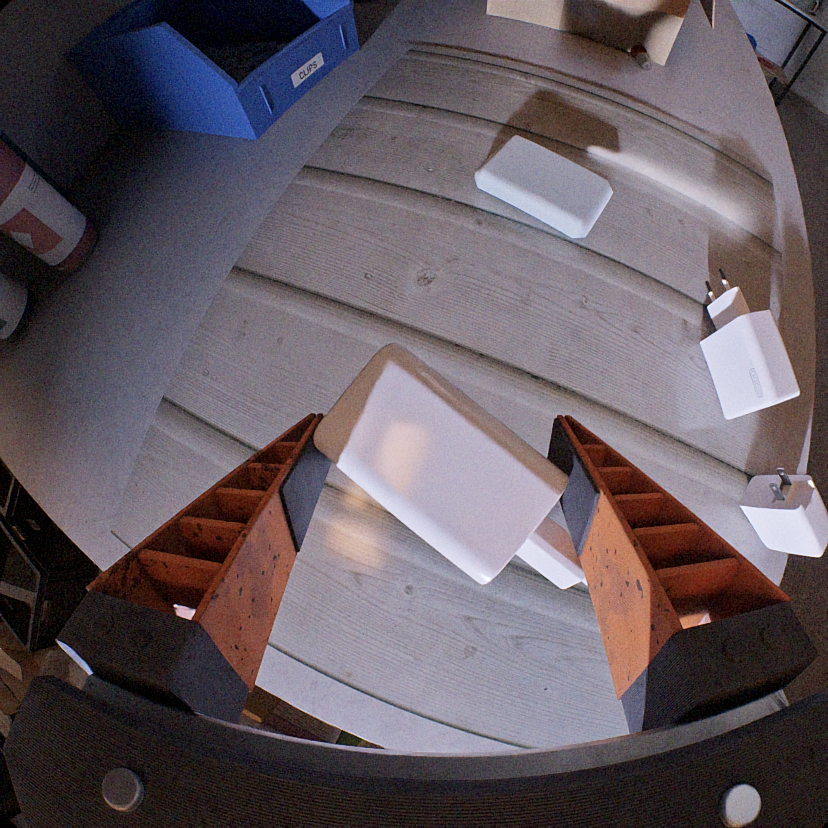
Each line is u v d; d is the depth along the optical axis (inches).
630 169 11.30
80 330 11.32
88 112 12.09
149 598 2.48
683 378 9.60
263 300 10.79
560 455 4.25
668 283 10.25
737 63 13.80
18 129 8.98
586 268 10.46
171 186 12.51
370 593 8.92
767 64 56.27
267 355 10.39
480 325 10.22
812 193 56.25
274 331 10.54
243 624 2.45
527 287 10.40
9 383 11.19
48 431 10.53
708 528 2.52
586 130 11.80
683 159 11.42
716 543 2.41
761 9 44.85
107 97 11.83
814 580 40.07
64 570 39.66
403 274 10.68
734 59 13.92
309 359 10.29
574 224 9.95
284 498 3.34
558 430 4.35
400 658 8.51
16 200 7.78
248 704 24.53
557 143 11.65
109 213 12.60
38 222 9.10
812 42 42.27
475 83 12.65
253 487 3.69
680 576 2.19
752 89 13.08
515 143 10.53
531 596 8.68
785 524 7.03
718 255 10.41
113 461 10.12
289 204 11.56
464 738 8.00
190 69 9.34
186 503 9.62
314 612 8.86
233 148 12.68
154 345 10.87
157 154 13.19
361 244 11.00
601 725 7.71
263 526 2.95
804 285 10.16
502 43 13.62
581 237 10.70
